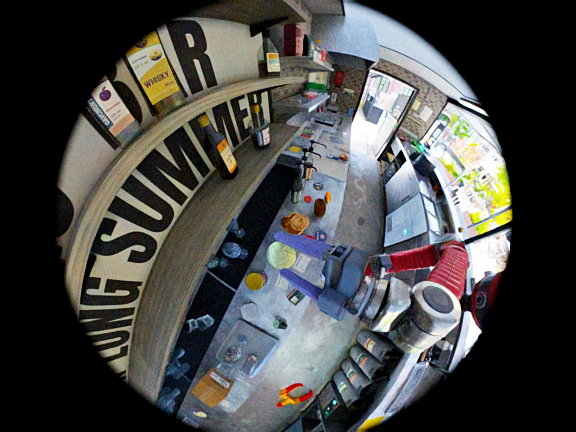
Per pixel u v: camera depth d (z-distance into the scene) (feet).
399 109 15.244
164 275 0.917
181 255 1.033
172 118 0.328
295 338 3.475
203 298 1.869
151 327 0.584
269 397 1.766
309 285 0.709
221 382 0.835
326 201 2.790
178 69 0.339
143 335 0.485
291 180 3.088
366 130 10.940
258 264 2.222
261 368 1.189
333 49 1.229
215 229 1.161
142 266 0.810
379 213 5.807
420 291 0.222
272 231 2.509
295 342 3.385
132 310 0.563
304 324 3.756
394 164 5.567
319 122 4.152
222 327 1.632
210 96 0.426
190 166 1.166
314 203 2.613
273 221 2.606
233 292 1.971
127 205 0.569
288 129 2.036
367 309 0.312
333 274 0.438
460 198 6.479
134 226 0.683
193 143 1.047
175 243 1.092
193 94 0.665
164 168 0.852
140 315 0.616
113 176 0.183
